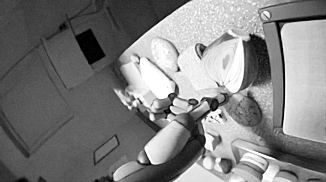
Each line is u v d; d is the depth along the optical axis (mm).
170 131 113
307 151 141
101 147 1141
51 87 978
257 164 237
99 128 1256
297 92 96
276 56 110
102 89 1265
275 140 196
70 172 904
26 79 754
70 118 1095
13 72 620
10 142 498
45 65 833
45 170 769
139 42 368
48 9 732
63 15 869
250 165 242
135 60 428
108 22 1212
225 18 145
